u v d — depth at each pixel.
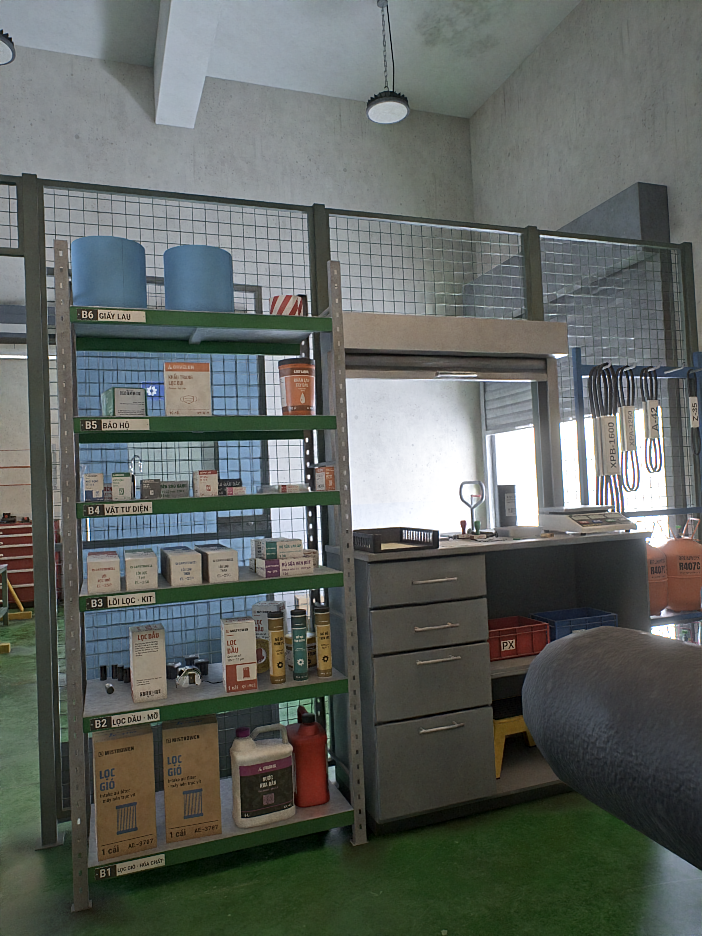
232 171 4.936
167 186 4.773
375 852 2.260
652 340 3.750
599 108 4.181
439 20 4.430
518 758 2.789
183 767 2.166
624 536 2.698
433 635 2.407
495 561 3.039
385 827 2.374
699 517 3.504
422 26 4.481
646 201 3.649
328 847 2.305
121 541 2.627
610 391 3.218
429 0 4.243
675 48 3.622
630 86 3.934
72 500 2.059
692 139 3.537
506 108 5.124
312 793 2.352
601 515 2.782
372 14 4.345
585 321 4.291
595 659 0.109
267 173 5.025
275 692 2.244
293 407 2.350
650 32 3.781
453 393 5.467
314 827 2.267
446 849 2.259
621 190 4.027
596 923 1.850
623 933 1.804
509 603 3.054
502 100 5.171
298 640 2.313
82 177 4.584
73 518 2.057
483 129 5.436
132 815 2.098
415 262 5.406
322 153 5.181
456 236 5.545
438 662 2.361
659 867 2.100
